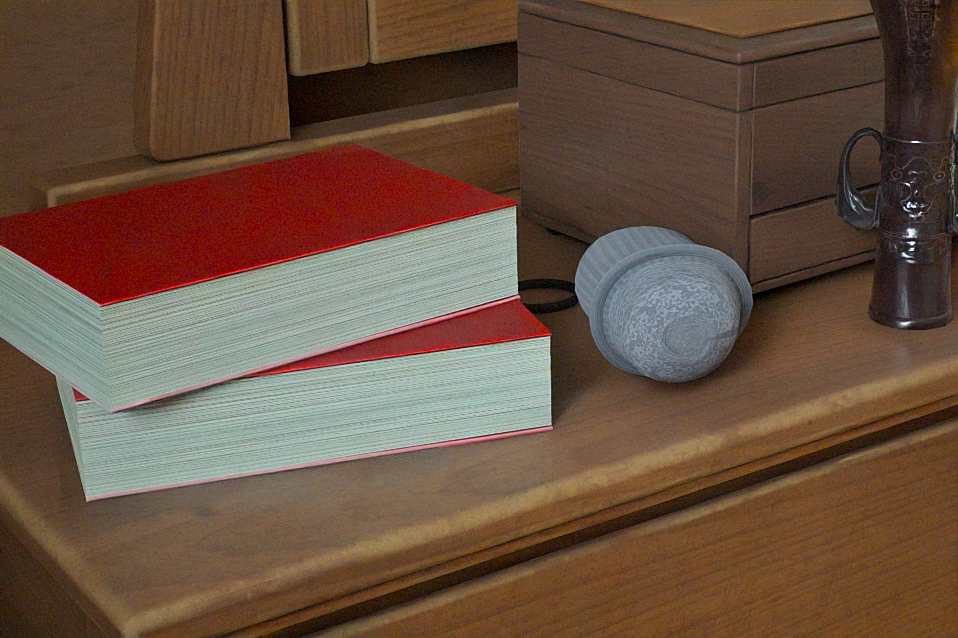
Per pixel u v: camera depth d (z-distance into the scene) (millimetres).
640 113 931
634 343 796
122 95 1107
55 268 724
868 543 878
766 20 912
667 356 793
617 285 813
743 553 832
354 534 697
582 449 764
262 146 1024
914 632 918
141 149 1000
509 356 766
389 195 806
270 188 821
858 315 904
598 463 751
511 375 770
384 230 758
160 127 987
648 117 927
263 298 727
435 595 743
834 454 860
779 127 889
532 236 1036
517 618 767
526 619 770
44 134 1087
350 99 1195
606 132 958
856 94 914
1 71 1062
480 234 785
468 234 781
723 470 784
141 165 994
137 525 709
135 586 664
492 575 757
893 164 863
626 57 930
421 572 717
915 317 881
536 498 729
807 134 902
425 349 753
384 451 763
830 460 853
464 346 757
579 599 784
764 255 906
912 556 899
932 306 880
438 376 760
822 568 865
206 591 660
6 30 1056
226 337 722
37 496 736
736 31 890
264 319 730
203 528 706
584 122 972
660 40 905
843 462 853
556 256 1002
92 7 1081
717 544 821
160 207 798
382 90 1206
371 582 694
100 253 740
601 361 856
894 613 905
